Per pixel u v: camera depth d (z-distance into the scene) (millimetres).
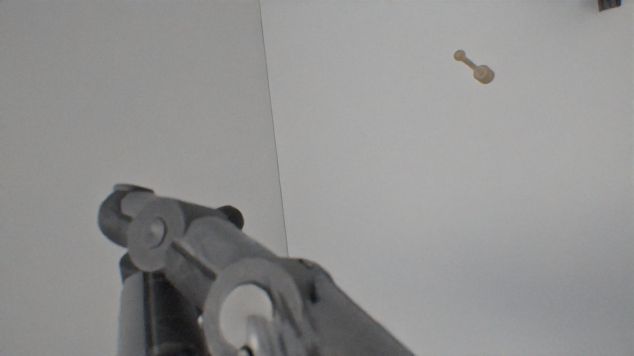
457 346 461
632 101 336
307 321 57
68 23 490
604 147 351
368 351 54
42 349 407
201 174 603
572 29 370
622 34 341
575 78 368
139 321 74
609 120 348
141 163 530
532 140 397
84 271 451
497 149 424
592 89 358
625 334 340
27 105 438
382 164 547
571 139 371
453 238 465
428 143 490
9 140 418
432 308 487
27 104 438
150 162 541
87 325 443
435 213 483
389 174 538
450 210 468
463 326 455
